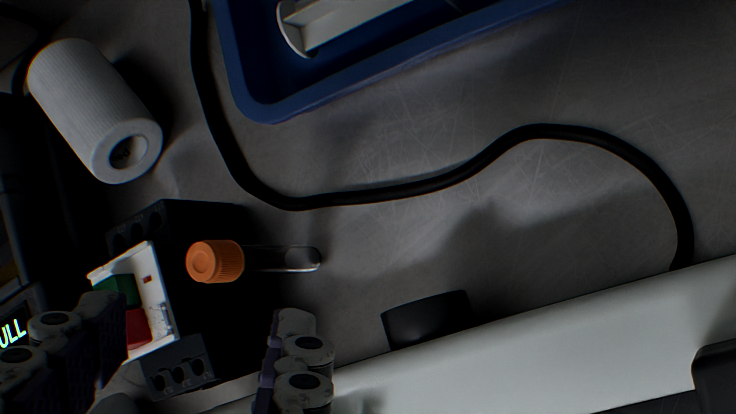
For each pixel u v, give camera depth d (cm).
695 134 26.6
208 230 29.9
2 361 13.5
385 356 25.7
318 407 16.3
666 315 22.4
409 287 30.9
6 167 29.8
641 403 23.1
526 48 27.3
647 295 22.5
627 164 27.5
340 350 32.4
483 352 24.1
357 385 25.6
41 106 29.4
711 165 26.7
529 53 27.3
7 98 30.3
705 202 27.1
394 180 29.9
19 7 29.8
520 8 24.2
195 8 29.6
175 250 27.5
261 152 31.2
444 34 25.0
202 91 30.5
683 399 22.8
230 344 29.9
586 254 28.7
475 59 27.9
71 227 32.9
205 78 30.6
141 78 31.9
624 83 26.8
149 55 31.5
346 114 29.8
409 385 25.0
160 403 35.9
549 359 23.6
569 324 23.2
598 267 28.7
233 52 27.2
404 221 30.2
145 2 30.9
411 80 28.7
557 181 28.3
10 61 33.9
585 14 26.5
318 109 30.0
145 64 31.7
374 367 25.5
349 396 25.7
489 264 29.8
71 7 31.5
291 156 30.8
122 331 18.7
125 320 18.8
